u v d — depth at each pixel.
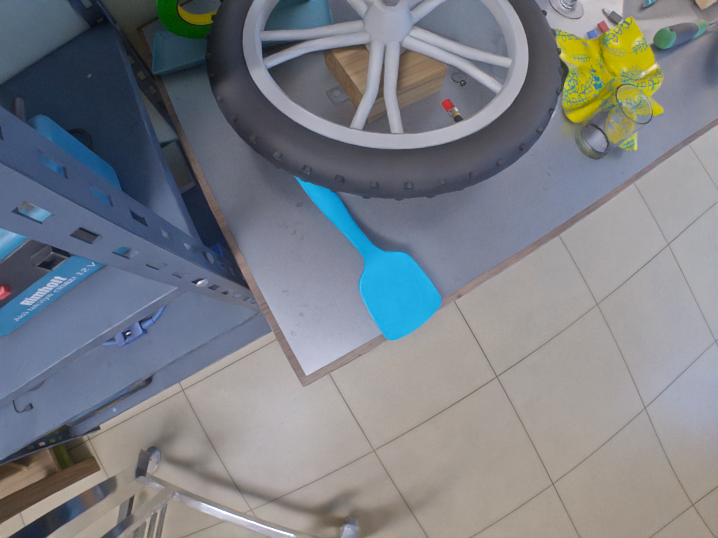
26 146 0.147
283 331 0.442
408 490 1.235
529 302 1.343
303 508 1.225
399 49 0.397
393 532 1.207
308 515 1.220
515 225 0.462
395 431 1.272
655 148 0.483
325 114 0.487
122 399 1.143
